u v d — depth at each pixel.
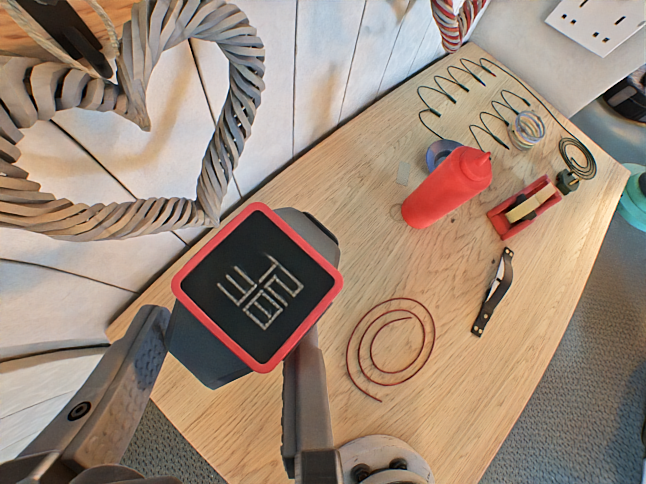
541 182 0.444
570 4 0.447
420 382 0.363
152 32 0.094
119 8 0.113
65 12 0.101
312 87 0.341
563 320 0.414
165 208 0.170
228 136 0.173
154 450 0.856
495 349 0.387
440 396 0.358
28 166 0.143
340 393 0.349
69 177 0.168
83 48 0.106
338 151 0.463
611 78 0.492
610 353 1.177
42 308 0.227
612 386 1.124
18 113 0.081
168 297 0.361
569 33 0.469
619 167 0.561
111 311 0.337
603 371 1.143
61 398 0.362
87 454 0.053
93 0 0.084
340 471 0.051
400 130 0.493
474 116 0.534
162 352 0.095
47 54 0.107
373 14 0.298
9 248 0.168
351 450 0.300
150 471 0.832
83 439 0.053
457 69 0.581
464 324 0.395
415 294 0.402
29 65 0.082
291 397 0.070
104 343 0.395
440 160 0.476
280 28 0.223
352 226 0.424
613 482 0.995
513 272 0.431
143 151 0.213
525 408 1.051
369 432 0.335
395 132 0.490
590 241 0.476
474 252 0.434
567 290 0.434
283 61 0.264
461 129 0.515
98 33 0.113
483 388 0.366
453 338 0.387
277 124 0.350
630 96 1.751
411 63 0.509
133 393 0.071
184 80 0.194
